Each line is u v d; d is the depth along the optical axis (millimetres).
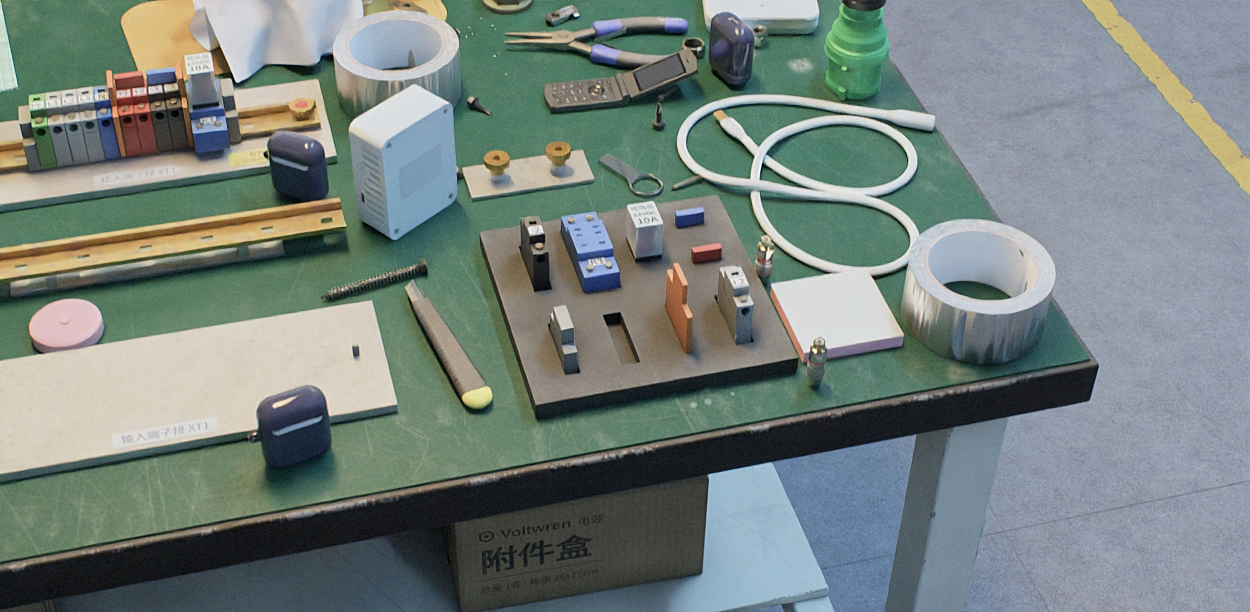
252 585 1838
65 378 1214
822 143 1445
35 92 1482
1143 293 2501
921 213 1378
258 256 1322
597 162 1421
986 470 1374
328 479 1158
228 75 1505
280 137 1345
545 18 1568
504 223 1361
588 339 1243
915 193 1397
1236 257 2565
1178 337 2433
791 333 1264
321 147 1345
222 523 1131
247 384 1212
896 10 3051
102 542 1115
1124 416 2316
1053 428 2297
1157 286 2513
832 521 2171
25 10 1576
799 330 1259
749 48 1475
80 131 1372
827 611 1839
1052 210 2640
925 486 1398
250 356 1233
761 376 1235
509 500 1182
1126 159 2739
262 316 1277
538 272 1277
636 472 1197
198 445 1177
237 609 1814
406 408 1209
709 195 1391
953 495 1383
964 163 2724
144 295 1292
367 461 1171
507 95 1489
